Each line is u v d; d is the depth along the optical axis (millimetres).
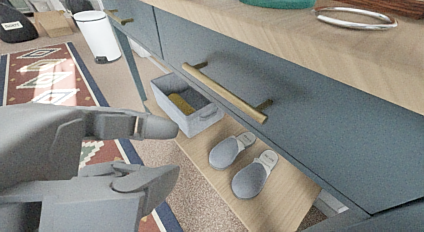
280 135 213
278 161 683
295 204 564
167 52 364
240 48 198
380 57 99
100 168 148
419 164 119
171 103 703
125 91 1359
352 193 171
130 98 1294
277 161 663
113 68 1627
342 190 178
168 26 308
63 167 100
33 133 79
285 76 169
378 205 155
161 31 345
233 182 576
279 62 167
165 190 113
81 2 2186
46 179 88
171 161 906
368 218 172
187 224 695
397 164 129
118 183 87
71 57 1766
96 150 941
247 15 162
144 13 365
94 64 1676
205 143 740
